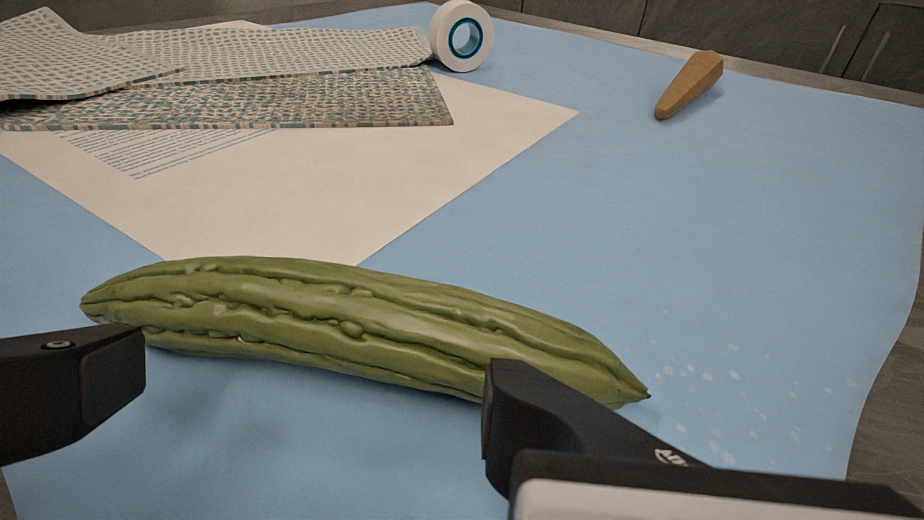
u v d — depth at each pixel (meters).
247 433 0.149
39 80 0.340
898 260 0.241
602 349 0.143
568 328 0.148
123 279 0.166
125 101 0.342
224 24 0.538
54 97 0.324
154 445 0.145
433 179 0.283
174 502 0.132
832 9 1.271
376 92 0.385
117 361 0.114
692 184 0.295
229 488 0.136
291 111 0.345
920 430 0.164
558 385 0.105
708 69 0.405
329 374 0.168
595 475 0.051
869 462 0.153
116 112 0.326
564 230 0.248
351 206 0.255
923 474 0.151
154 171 0.273
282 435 0.149
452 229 0.243
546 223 0.252
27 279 0.199
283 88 0.381
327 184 0.272
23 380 0.097
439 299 0.146
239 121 0.326
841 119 0.398
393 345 0.141
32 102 0.331
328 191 0.266
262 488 0.136
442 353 0.142
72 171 0.268
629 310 0.202
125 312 0.156
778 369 0.181
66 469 0.138
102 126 0.310
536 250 0.233
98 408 0.109
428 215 0.252
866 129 0.382
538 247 0.235
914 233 0.262
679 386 0.172
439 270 0.217
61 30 0.431
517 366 0.116
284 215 0.245
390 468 0.143
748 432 0.159
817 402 0.170
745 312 0.205
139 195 0.252
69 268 0.206
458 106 0.378
